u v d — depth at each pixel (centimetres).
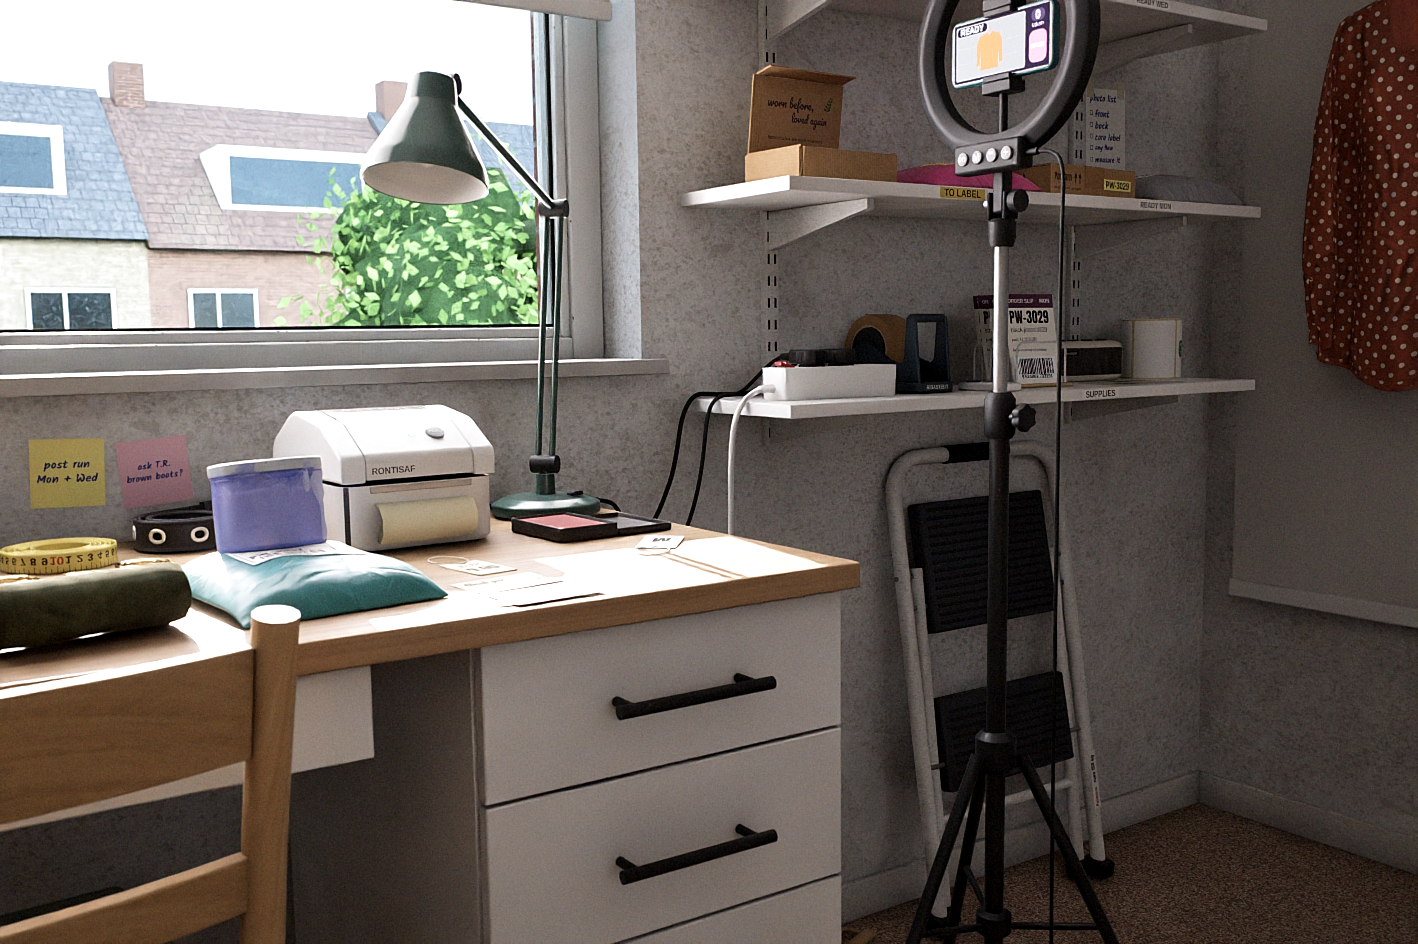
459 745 109.0
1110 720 246.4
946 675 221.0
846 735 209.5
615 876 113.4
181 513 140.7
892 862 217.7
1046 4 140.5
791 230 186.3
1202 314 251.4
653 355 183.2
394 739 122.0
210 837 154.7
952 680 221.9
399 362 173.1
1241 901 217.3
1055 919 211.7
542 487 156.9
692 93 183.1
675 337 185.0
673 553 129.5
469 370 164.9
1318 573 235.0
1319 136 216.5
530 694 107.2
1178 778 258.0
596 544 135.7
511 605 105.9
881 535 210.0
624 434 181.7
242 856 83.3
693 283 185.9
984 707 213.3
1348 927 207.4
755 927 122.6
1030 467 228.2
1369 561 227.0
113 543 131.0
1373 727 232.2
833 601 124.5
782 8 184.3
